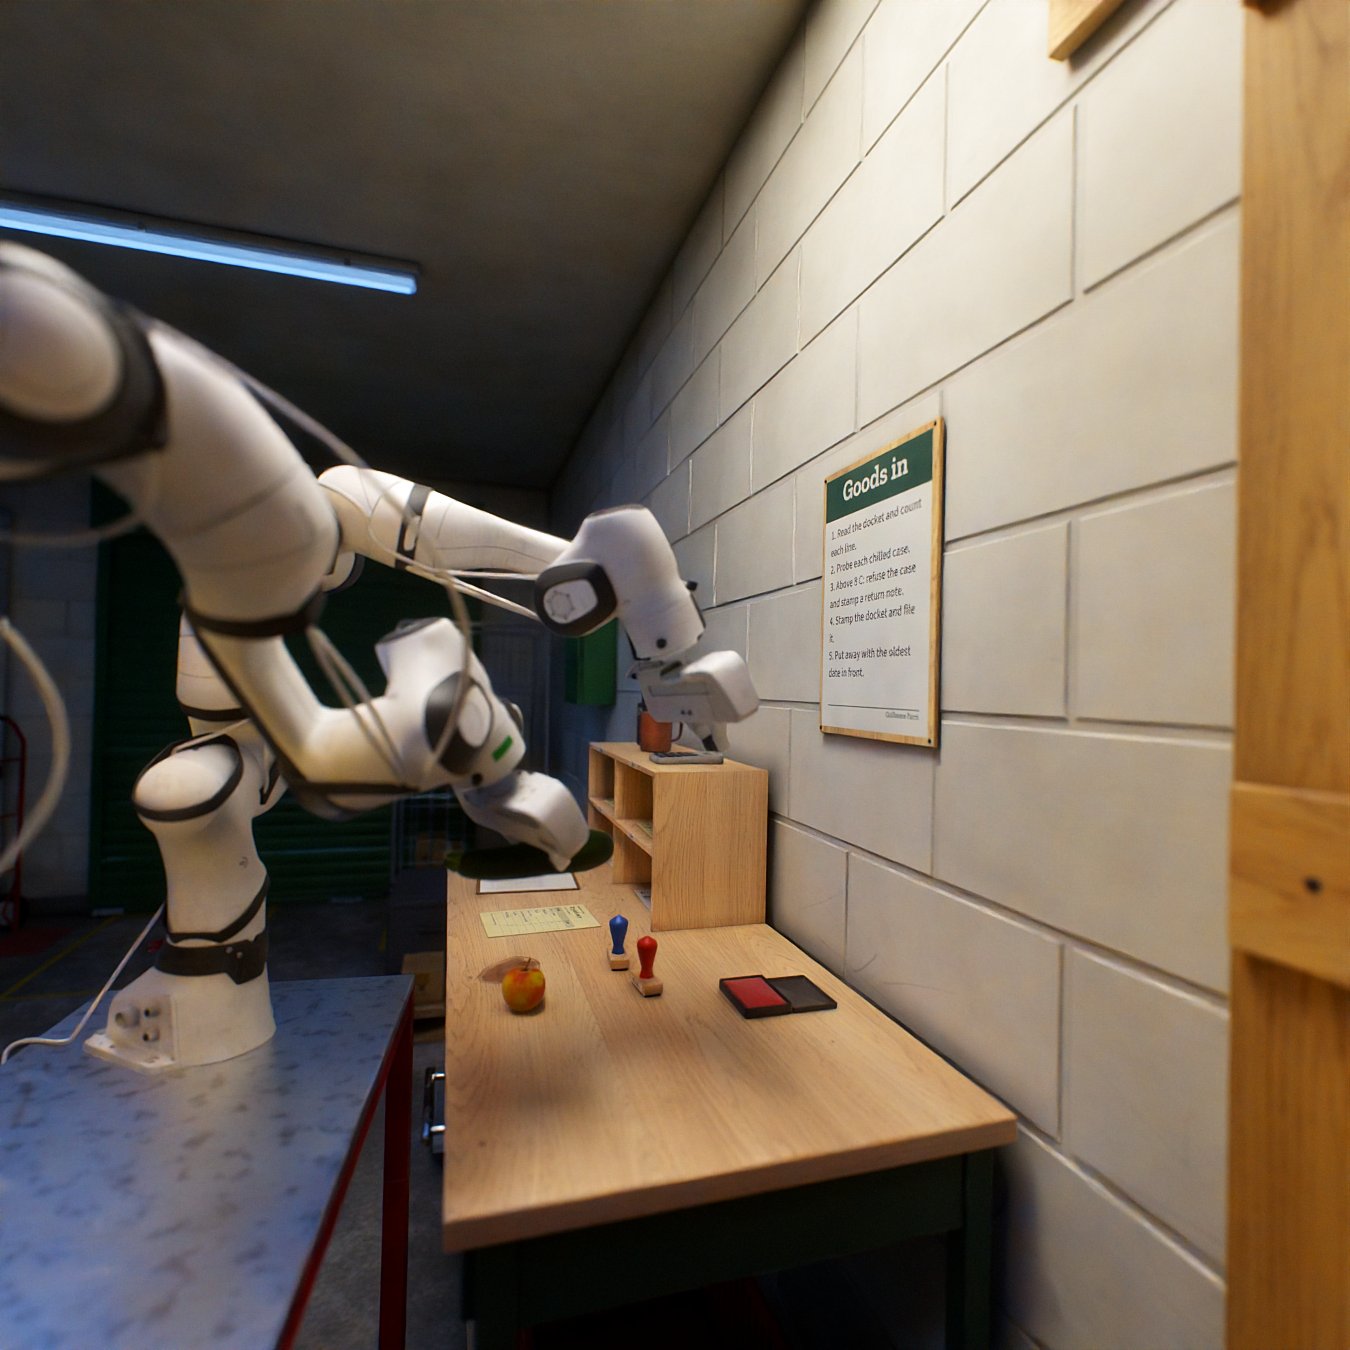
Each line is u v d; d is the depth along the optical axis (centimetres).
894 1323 106.5
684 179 194.5
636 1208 69.0
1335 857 48.4
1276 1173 52.9
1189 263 67.4
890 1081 88.5
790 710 144.3
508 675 501.8
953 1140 79.3
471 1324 132.1
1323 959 48.9
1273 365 54.4
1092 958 75.6
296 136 182.1
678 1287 72.8
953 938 96.2
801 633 140.1
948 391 100.1
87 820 430.8
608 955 122.8
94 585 432.2
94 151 189.0
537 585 88.9
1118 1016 72.5
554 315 268.1
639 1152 74.0
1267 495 54.6
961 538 97.0
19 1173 71.3
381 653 72.2
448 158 188.6
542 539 99.6
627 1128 78.0
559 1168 71.3
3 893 418.9
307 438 412.4
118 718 431.4
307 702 67.3
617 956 121.7
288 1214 66.6
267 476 51.3
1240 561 56.3
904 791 107.4
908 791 106.4
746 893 145.5
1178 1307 65.9
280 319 275.7
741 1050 95.3
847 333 126.4
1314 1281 50.4
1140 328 72.0
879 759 113.8
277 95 169.4
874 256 118.7
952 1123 80.2
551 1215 66.7
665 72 160.7
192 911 92.9
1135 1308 69.9
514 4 145.3
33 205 206.2
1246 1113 54.9
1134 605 72.0
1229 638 63.1
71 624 428.9
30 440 37.3
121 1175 71.3
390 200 205.7
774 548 152.9
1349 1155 48.7
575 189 199.4
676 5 144.8
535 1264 68.8
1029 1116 83.1
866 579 116.5
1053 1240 79.4
